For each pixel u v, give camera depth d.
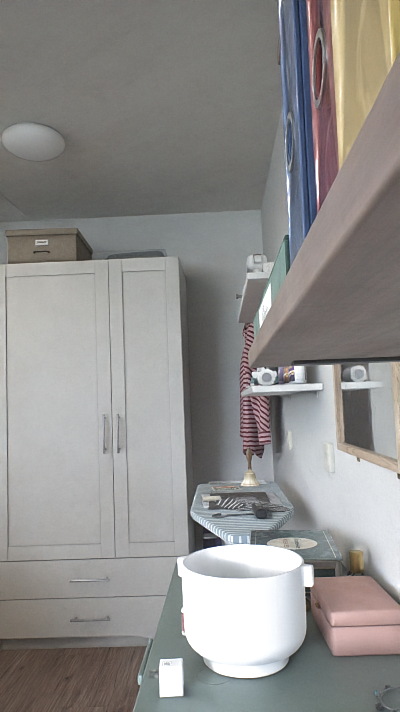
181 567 0.894
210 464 3.434
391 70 0.099
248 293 1.870
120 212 3.505
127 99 2.228
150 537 2.818
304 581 0.861
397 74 0.095
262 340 0.415
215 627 0.815
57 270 2.938
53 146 2.448
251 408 2.719
